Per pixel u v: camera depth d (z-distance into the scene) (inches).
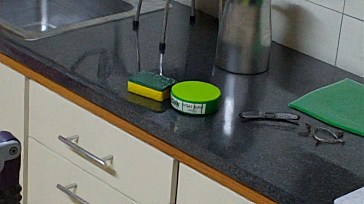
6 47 97.81
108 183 92.39
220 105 88.15
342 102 90.49
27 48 96.87
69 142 92.53
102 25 104.37
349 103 90.40
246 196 79.28
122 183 90.84
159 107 86.76
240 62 94.58
